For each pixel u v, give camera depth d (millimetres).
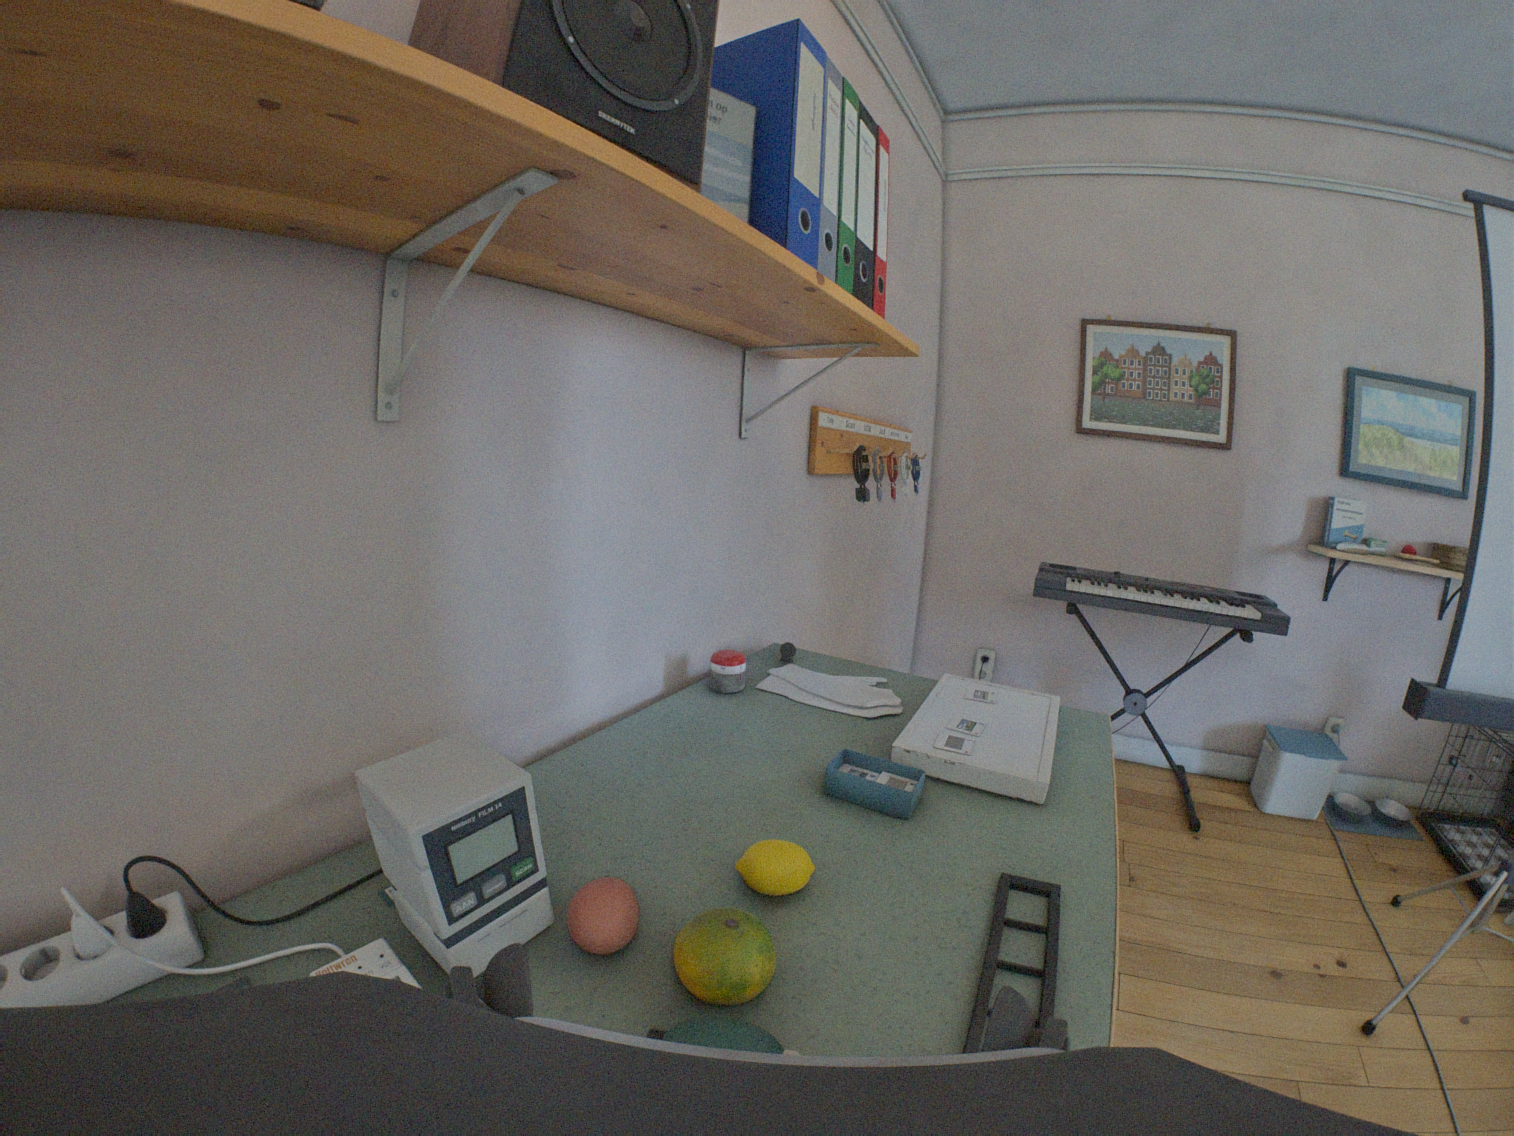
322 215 319
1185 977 928
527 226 408
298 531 409
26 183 123
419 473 514
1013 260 1982
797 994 358
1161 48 1229
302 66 154
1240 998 821
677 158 370
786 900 464
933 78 1736
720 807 607
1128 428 1860
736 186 519
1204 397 1690
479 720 615
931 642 2403
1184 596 1564
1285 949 915
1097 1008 318
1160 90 1454
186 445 308
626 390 761
